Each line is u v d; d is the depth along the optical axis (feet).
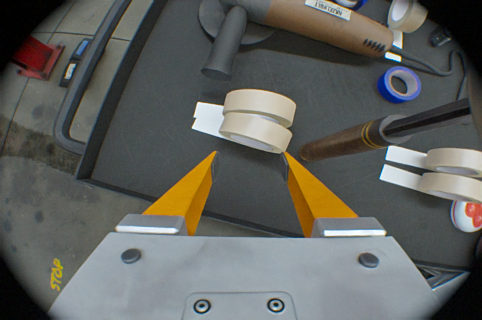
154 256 0.223
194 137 1.066
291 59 1.076
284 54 1.077
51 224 3.896
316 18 0.845
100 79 3.978
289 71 1.074
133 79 1.077
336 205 0.350
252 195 1.056
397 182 1.050
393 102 1.062
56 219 3.898
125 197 3.905
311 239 0.247
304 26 0.884
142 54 1.081
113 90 1.005
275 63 1.076
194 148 1.064
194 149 1.064
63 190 3.915
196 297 0.178
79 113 3.959
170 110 1.071
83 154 0.964
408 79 1.038
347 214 0.325
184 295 0.180
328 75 1.072
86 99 3.967
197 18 1.086
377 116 1.065
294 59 1.076
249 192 1.056
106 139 1.068
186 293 0.182
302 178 0.450
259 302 0.174
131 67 1.066
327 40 0.941
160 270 0.206
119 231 0.286
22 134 3.955
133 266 0.209
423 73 1.071
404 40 1.078
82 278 0.190
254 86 1.072
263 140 0.782
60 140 1.027
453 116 0.276
